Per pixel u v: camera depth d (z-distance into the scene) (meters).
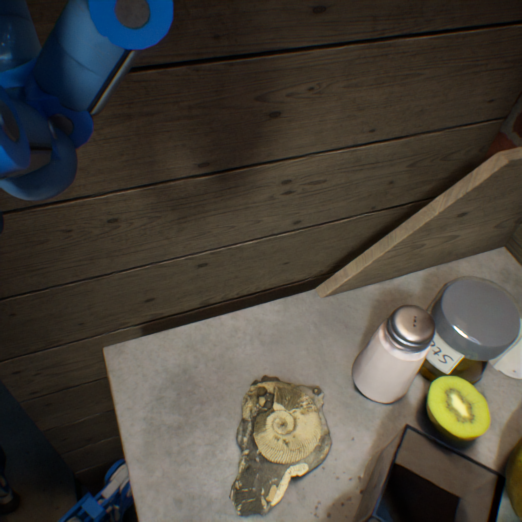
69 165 0.121
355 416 0.466
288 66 0.428
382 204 0.646
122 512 1.042
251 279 0.671
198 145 0.460
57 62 0.111
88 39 0.107
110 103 0.395
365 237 0.694
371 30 0.431
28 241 0.475
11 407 1.318
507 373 0.506
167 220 0.522
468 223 0.533
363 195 0.615
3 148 0.082
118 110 0.402
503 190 0.505
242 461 0.424
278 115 0.467
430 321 0.408
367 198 0.623
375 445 0.451
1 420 1.295
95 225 0.491
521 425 0.474
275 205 0.568
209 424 0.450
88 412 0.803
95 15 0.102
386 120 0.525
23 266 0.498
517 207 0.546
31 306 0.550
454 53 0.487
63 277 0.532
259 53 0.415
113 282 0.569
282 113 0.466
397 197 0.646
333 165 0.551
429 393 0.449
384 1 0.413
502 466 0.449
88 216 0.478
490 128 0.603
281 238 0.623
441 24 0.453
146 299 0.619
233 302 0.701
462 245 0.570
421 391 0.488
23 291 0.527
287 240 0.631
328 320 0.529
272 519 0.406
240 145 0.478
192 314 0.686
